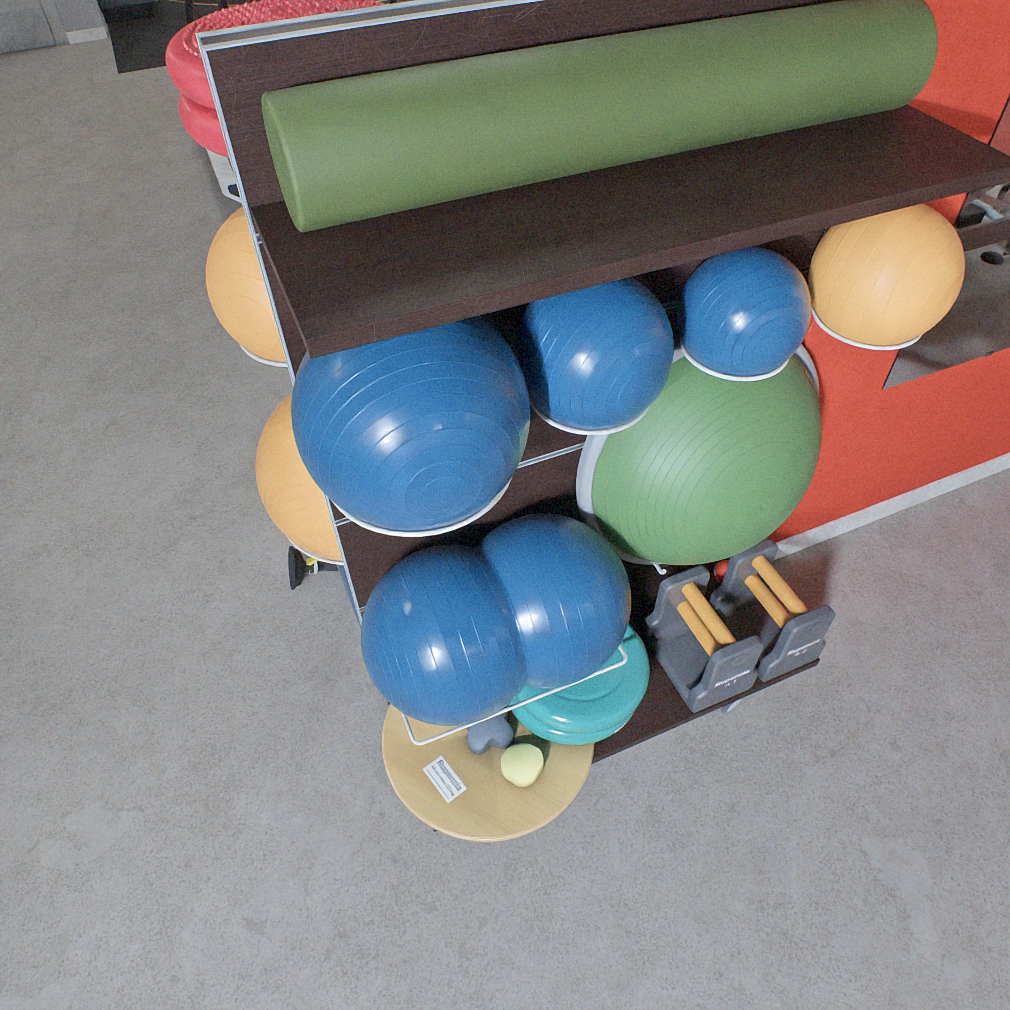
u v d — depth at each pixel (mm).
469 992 1502
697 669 1800
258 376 2815
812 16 989
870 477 2121
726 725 1873
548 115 889
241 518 2350
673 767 1804
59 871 1662
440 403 930
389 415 923
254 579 2193
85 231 3574
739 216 933
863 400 1829
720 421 1399
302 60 877
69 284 3265
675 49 928
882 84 1042
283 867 1665
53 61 5205
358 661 2009
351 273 858
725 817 1724
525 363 1151
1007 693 1915
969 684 1934
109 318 3086
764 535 1570
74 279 3291
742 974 1514
